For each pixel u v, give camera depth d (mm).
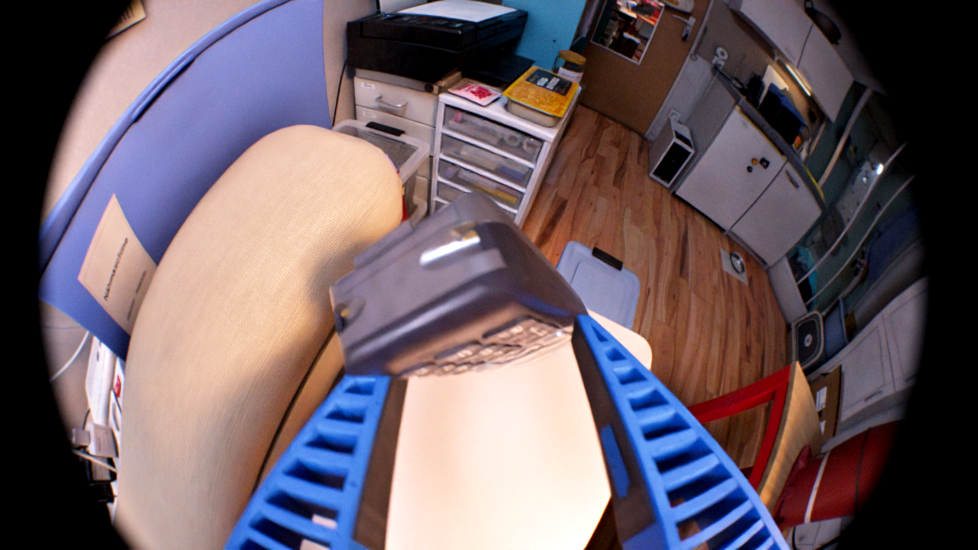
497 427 209
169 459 56
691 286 1287
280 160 163
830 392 481
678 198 1608
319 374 163
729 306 1284
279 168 160
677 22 1041
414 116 715
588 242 1286
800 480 112
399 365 67
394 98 686
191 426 79
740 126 991
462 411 211
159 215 112
